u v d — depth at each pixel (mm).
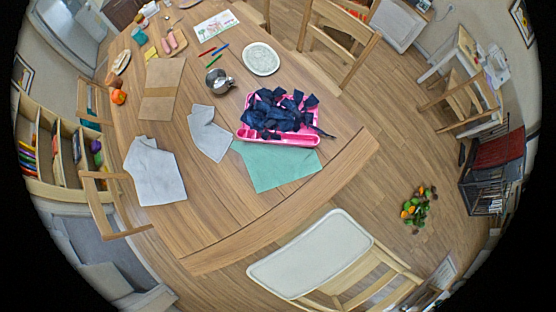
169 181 471
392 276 271
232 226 421
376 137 1225
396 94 1363
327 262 337
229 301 622
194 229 409
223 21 751
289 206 447
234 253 377
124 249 718
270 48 656
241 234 409
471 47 718
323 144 518
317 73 947
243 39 696
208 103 588
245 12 1180
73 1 1083
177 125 558
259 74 611
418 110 1273
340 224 394
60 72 834
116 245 707
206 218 429
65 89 917
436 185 966
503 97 515
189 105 587
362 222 959
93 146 1040
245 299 652
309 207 442
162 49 691
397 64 1493
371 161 1153
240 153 512
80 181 653
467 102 811
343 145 513
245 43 686
